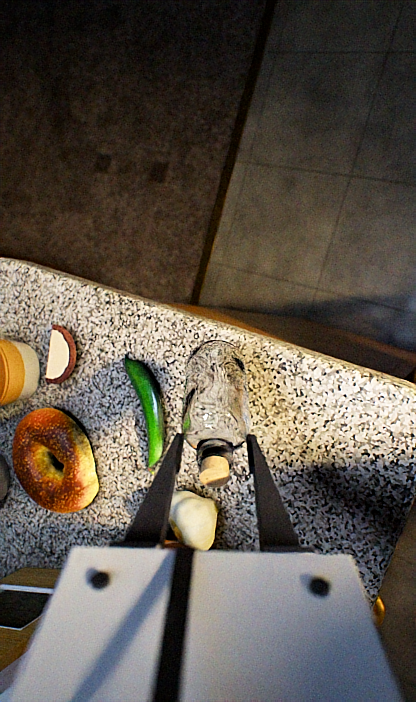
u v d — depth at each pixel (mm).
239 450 355
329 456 321
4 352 422
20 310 470
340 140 1183
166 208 1456
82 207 1629
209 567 134
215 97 1357
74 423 425
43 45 1688
